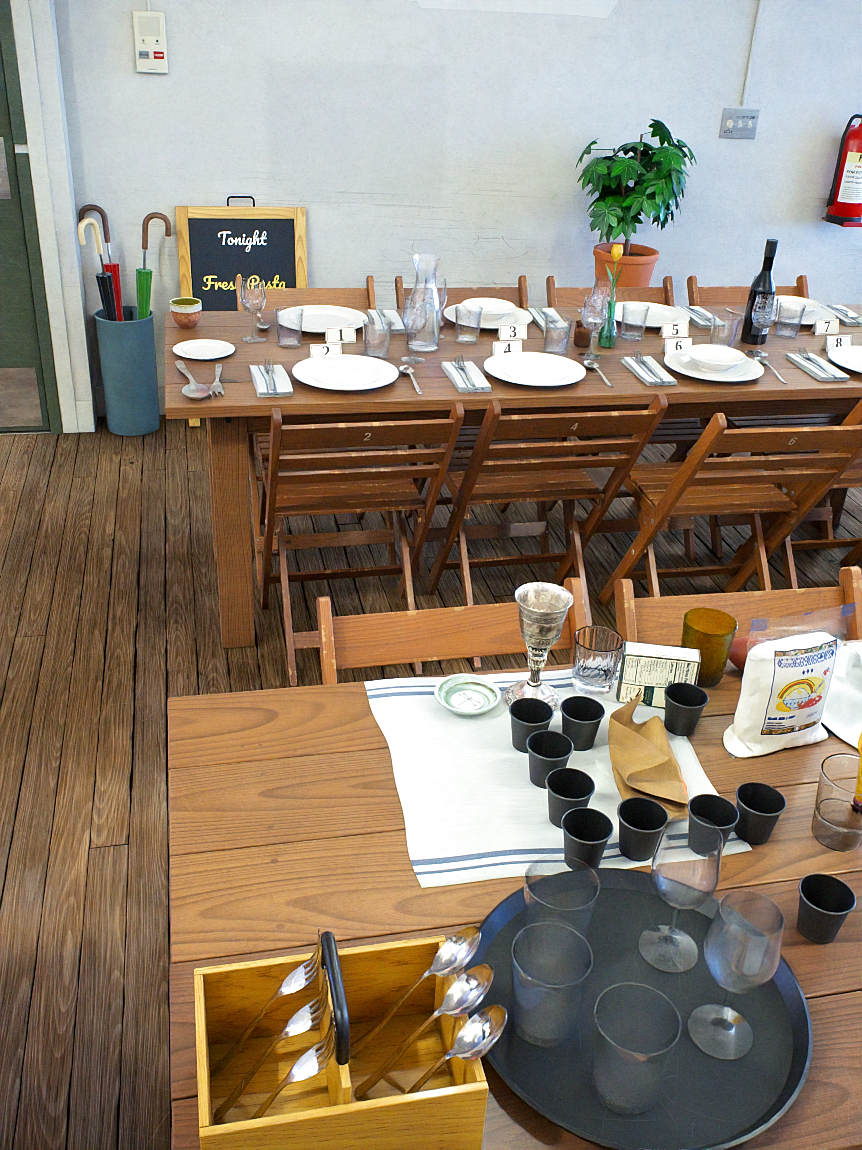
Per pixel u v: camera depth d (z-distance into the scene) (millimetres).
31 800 2466
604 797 1417
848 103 4571
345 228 4377
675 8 4239
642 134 4196
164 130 4061
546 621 1495
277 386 2693
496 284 4625
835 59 4470
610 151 4455
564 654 3107
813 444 2666
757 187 4665
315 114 4147
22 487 3894
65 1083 1853
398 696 1590
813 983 1168
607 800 1412
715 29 4310
